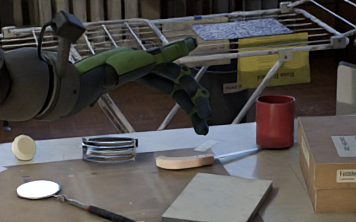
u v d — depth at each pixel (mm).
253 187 1806
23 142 2004
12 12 5247
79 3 5148
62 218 1735
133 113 4634
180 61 2652
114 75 929
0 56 839
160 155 2018
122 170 1944
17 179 1911
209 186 1816
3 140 4318
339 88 2369
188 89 999
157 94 4909
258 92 2731
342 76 2351
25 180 1905
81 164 1979
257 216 1726
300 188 1842
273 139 2022
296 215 1728
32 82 855
